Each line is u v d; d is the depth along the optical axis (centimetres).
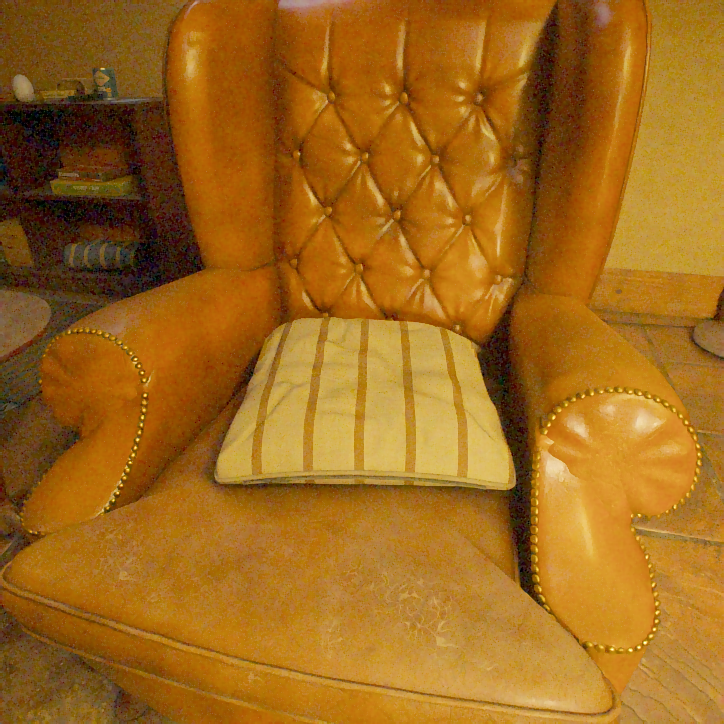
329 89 94.6
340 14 91.4
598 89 69.7
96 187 227.6
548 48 86.2
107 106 203.1
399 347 79.1
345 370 73.9
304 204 99.3
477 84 88.7
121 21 223.3
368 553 60.7
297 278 104.0
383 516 64.9
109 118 241.0
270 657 52.6
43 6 227.4
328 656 51.8
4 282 259.6
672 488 59.0
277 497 67.7
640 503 60.1
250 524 63.8
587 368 62.0
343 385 71.1
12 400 171.0
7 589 59.3
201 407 85.7
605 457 59.4
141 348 71.9
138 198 223.9
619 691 57.0
